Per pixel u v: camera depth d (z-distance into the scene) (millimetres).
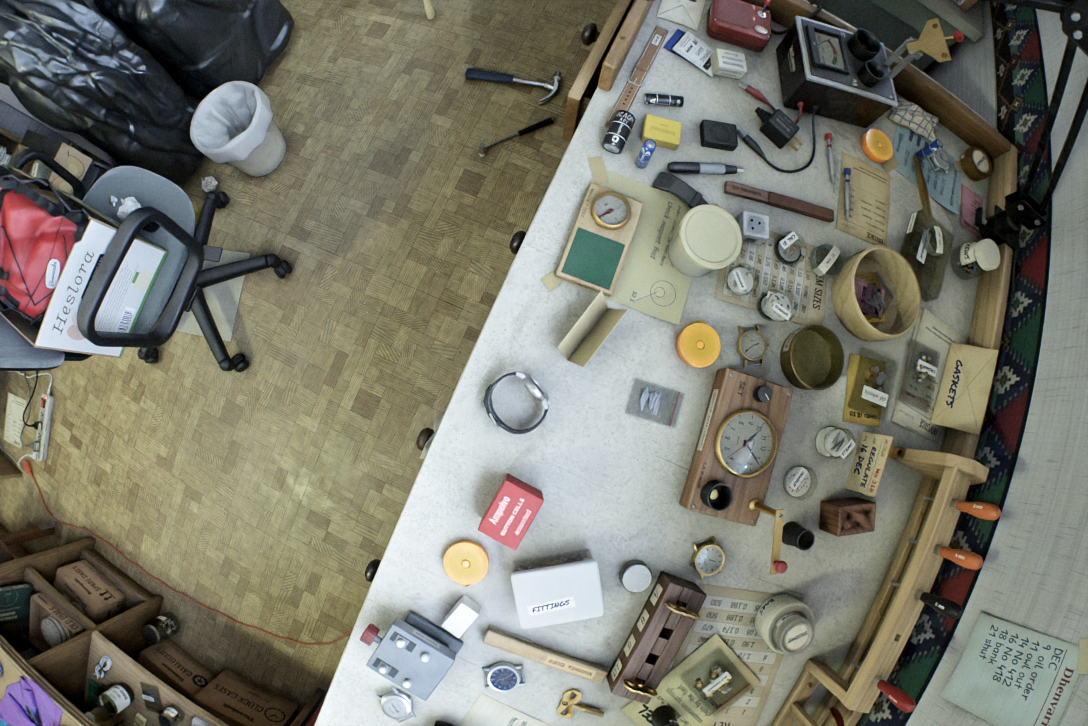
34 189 863
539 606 478
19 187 662
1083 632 249
